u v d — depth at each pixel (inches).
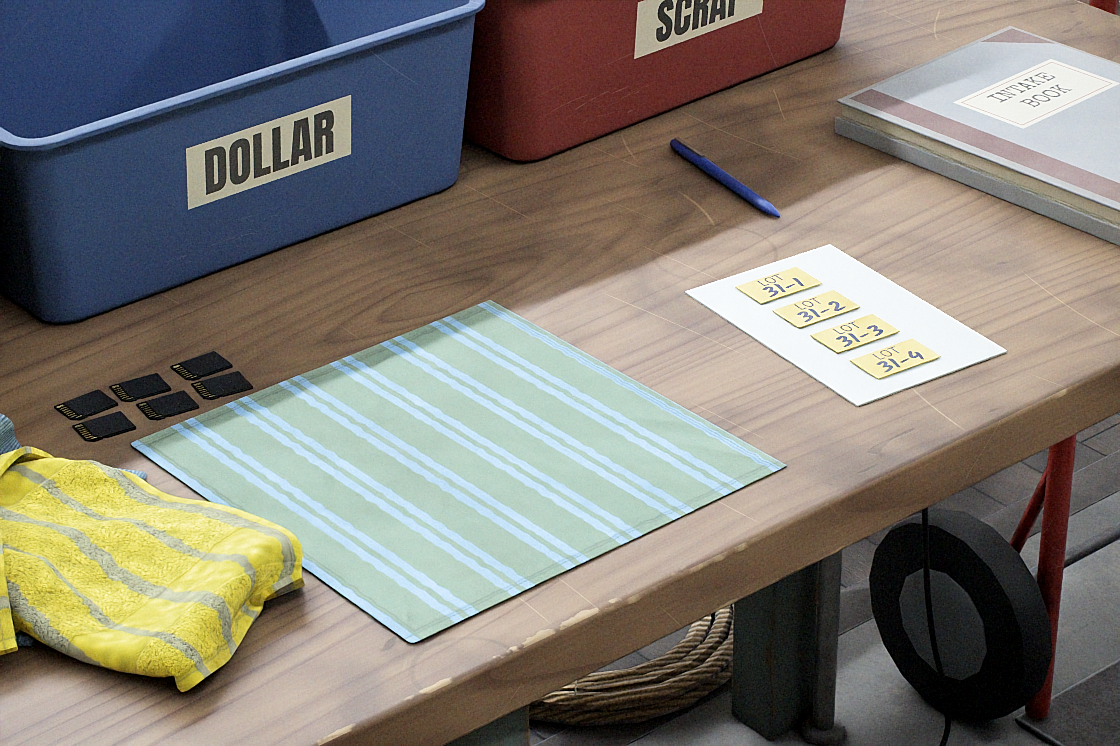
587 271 73.90
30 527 61.70
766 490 64.38
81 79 80.16
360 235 75.88
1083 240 75.15
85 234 70.42
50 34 79.07
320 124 73.83
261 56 83.87
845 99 80.80
